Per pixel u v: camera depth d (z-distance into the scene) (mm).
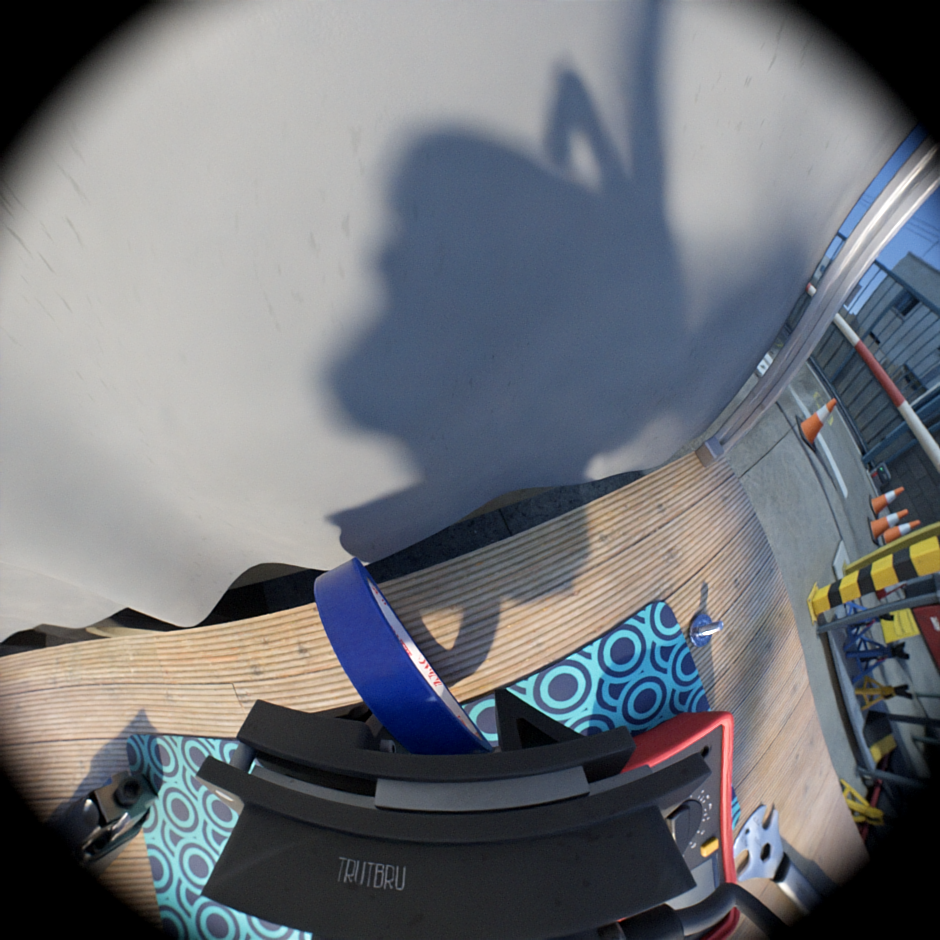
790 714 113
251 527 120
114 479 62
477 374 97
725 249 74
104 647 92
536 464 191
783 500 1335
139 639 113
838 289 76
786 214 51
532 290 81
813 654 800
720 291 93
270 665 139
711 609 179
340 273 50
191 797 58
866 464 1893
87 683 68
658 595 185
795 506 1325
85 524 50
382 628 81
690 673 152
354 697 140
